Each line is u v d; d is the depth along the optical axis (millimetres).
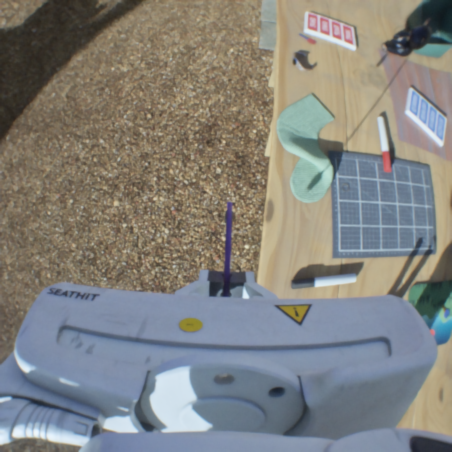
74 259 1356
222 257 1358
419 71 647
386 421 91
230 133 1417
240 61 1458
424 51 635
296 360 110
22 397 82
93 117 1432
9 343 1308
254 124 1419
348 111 628
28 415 75
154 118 1422
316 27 640
